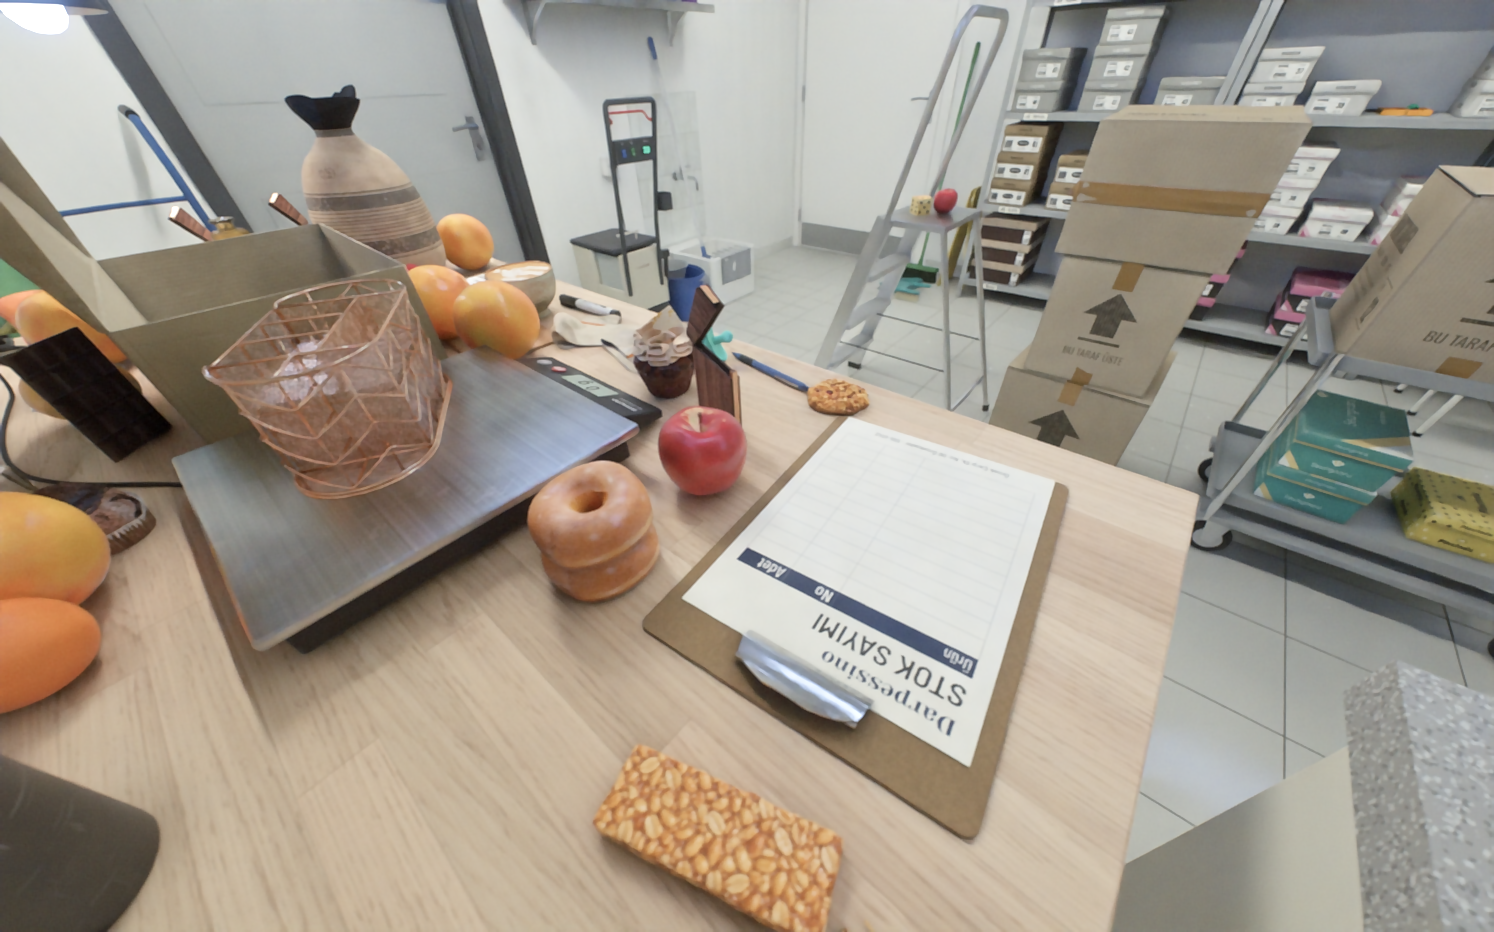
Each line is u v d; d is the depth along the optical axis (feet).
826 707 0.926
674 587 1.192
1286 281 8.222
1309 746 3.522
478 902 0.753
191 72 5.316
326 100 2.385
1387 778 0.810
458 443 1.453
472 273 3.228
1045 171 9.221
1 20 4.265
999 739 0.904
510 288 2.021
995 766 0.870
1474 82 5.936
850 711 0.920
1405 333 3.420
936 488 1.438
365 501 1.261
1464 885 0.663
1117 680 0.995
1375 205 7.260
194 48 5.271
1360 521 4.312
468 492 1.278
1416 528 4.083
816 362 6.924
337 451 1.363
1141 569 1.209
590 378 1.926
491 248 3.223
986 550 1.250
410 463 1.372
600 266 8.321
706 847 0.760
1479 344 3.244
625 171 9.236
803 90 11.596
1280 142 3.329
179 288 2.151
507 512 1.307
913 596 1.147
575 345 2.298
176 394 1.506
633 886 0.762
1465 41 6.192
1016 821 0.814
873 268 6.135
